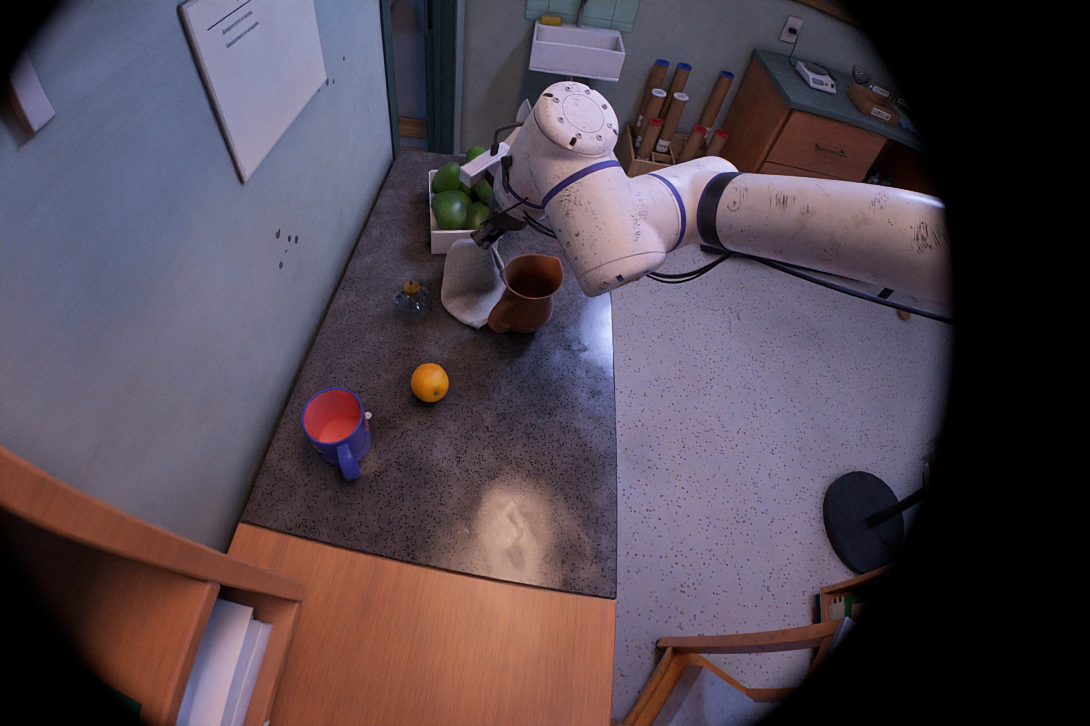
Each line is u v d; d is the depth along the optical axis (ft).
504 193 1.908
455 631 1.840
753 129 5.988
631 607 4.324
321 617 1.858
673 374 6.007
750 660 3.934
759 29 5.793
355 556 2.019
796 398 5.779
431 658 1.774
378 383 2.566
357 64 2.840
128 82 1.157
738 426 5.541
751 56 6.132
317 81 2.296
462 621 1.864
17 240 0.916
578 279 1.655
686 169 1.650
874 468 5.124
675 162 7.031
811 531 4.705
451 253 2.856
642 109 6.920
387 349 2.706
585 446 2.357
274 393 2.453
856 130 5.002
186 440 1.718
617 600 4.369
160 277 1.453
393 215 3.444
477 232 2.290
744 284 7.033
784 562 4.518
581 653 1.784
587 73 6.092
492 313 2.471
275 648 0.977
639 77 6.821
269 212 2.104
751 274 7.173
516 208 1.921
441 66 6.288
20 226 0.918
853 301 6.871
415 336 2.767
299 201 2.392
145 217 1.338
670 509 4.928
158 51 1.238
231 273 1.876
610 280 1.510
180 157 1.445
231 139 1.680
